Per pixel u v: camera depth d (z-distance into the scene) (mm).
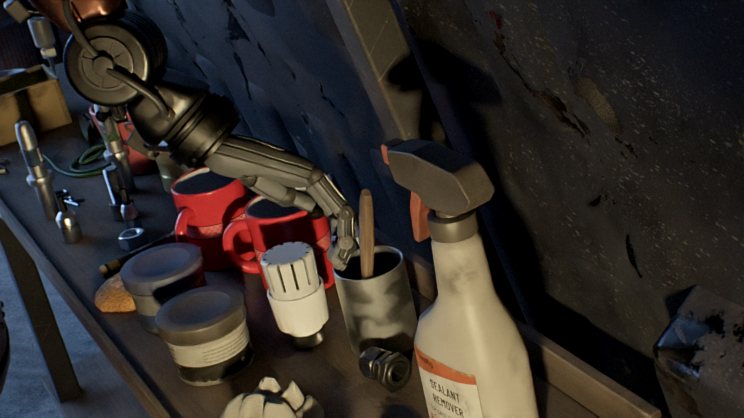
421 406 1075
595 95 866
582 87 876
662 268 932
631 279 989
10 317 3349
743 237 807
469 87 1043
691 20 719
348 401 1104
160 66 981
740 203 787
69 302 1401
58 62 4351
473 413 950
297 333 1192
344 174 1501
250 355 1189
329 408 1100
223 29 1608
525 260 1163
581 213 998
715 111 751
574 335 1167
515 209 1112
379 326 1138
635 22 770
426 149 905
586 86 870
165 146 1023
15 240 2026
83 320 1353
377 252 1175
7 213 1641
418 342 977
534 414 963
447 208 891
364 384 1123
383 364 1091
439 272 924
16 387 3004
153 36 970
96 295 1367
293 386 1069
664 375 877
